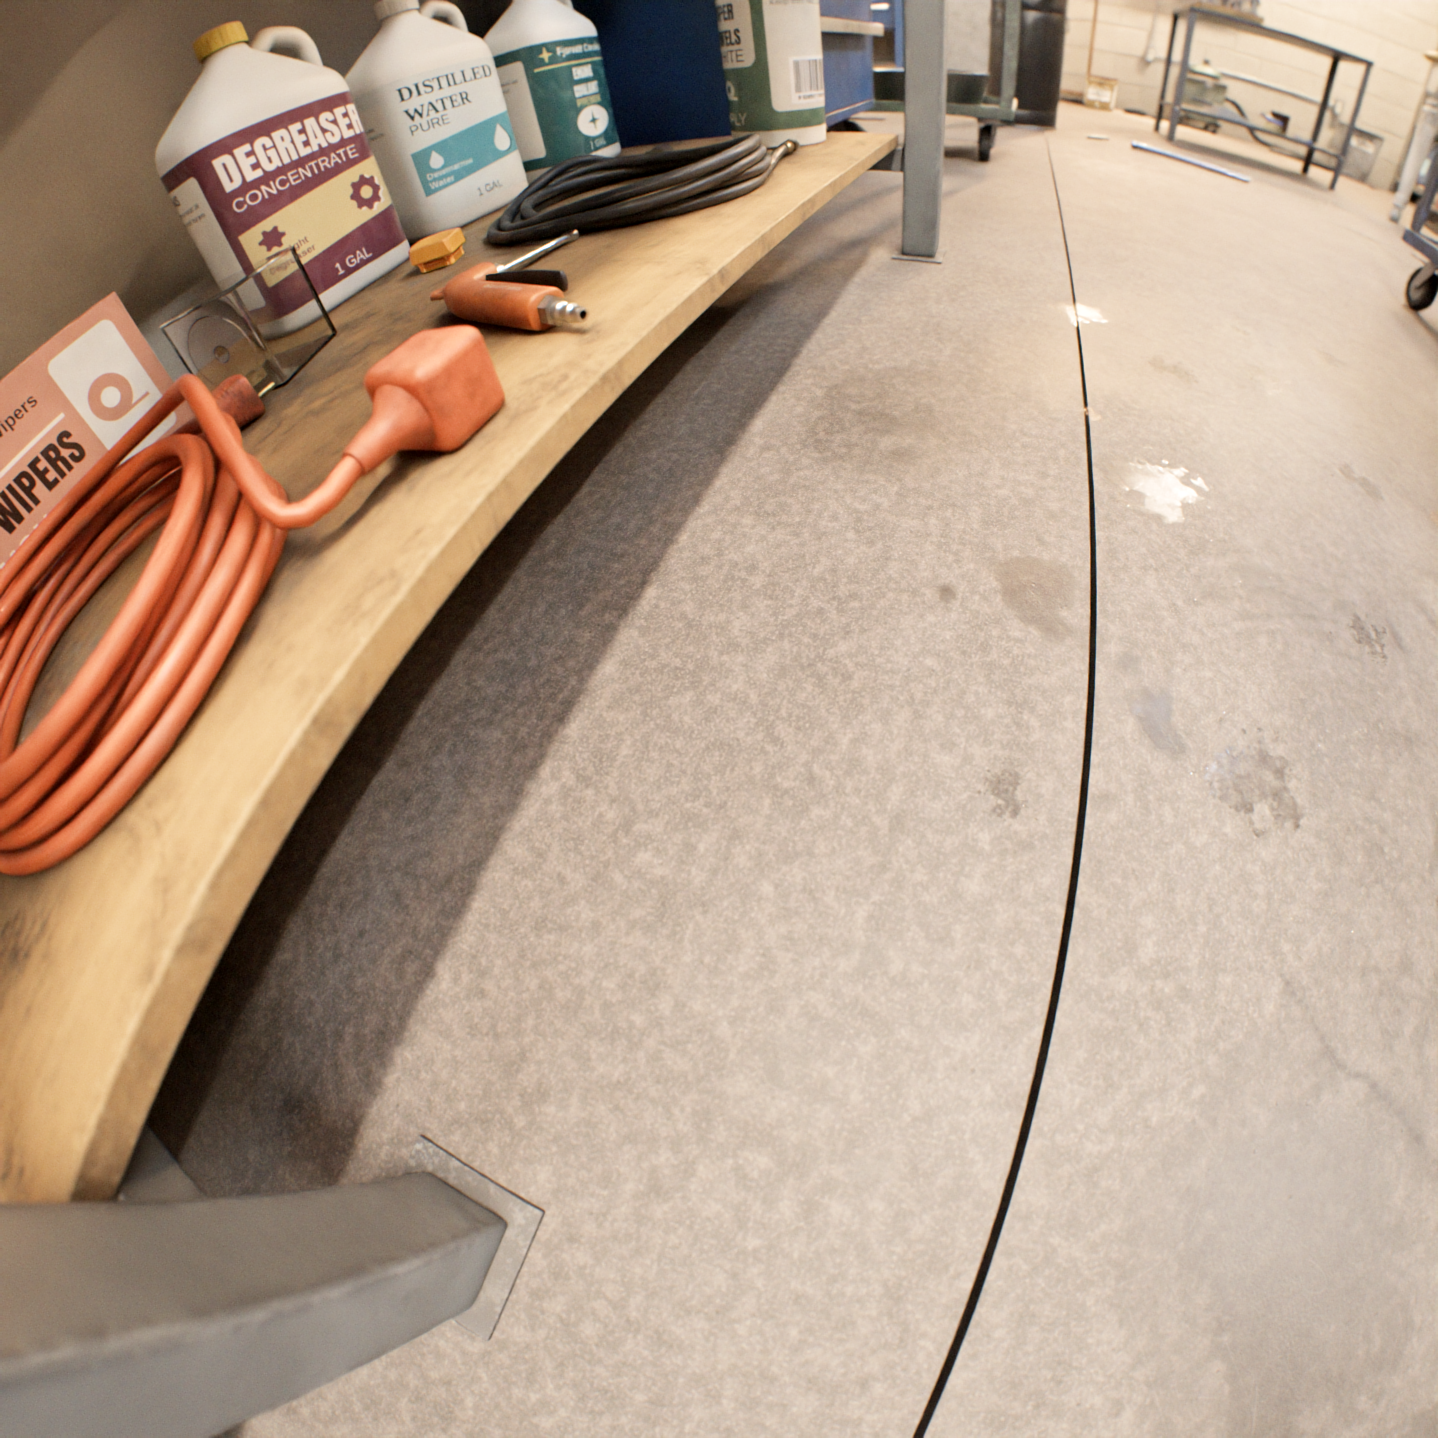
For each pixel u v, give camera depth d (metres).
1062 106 2.544
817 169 0.471
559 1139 0.231
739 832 0.309
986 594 0.379
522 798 0.332
